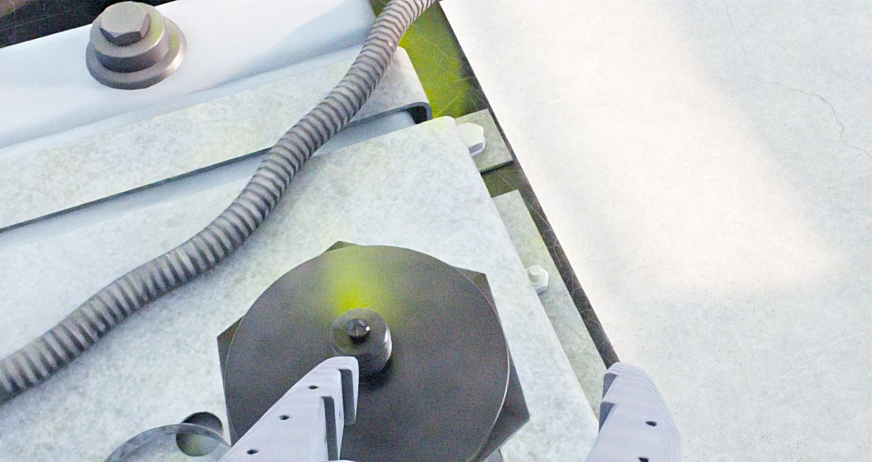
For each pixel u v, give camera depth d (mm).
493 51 1318
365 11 584
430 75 654
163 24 562
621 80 1278
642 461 162
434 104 641
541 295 563
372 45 541
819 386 1054
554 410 441
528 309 467
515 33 1331
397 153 518
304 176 514
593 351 544
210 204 509
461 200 501
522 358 455
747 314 1101
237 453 163
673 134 1230
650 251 1149
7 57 577
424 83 651
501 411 290
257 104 550
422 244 489
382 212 500
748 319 1097
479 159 613
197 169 531
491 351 297
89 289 488
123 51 553
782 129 1222
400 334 297
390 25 551
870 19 1299
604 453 162
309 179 513
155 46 555
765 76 1265
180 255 475
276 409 174
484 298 307
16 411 457
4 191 530
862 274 1116
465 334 299
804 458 1016
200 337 471
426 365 293
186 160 534
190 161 533
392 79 554
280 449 164
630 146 1225
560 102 1267
